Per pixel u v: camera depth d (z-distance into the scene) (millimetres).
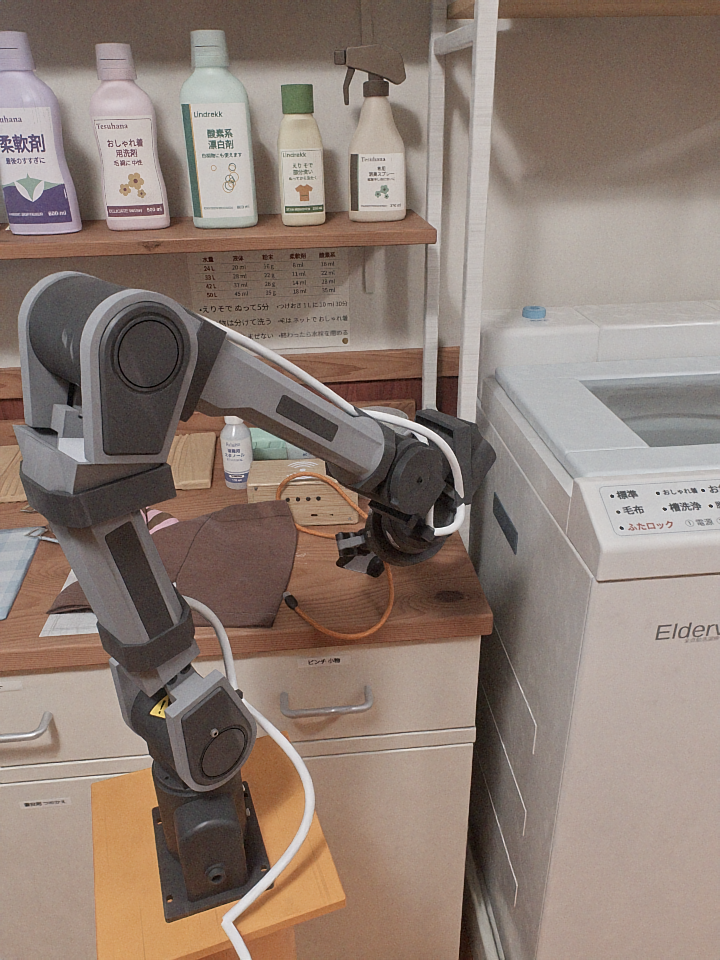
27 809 926
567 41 1098
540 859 968
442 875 1060
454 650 874
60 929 1037
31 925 1027
